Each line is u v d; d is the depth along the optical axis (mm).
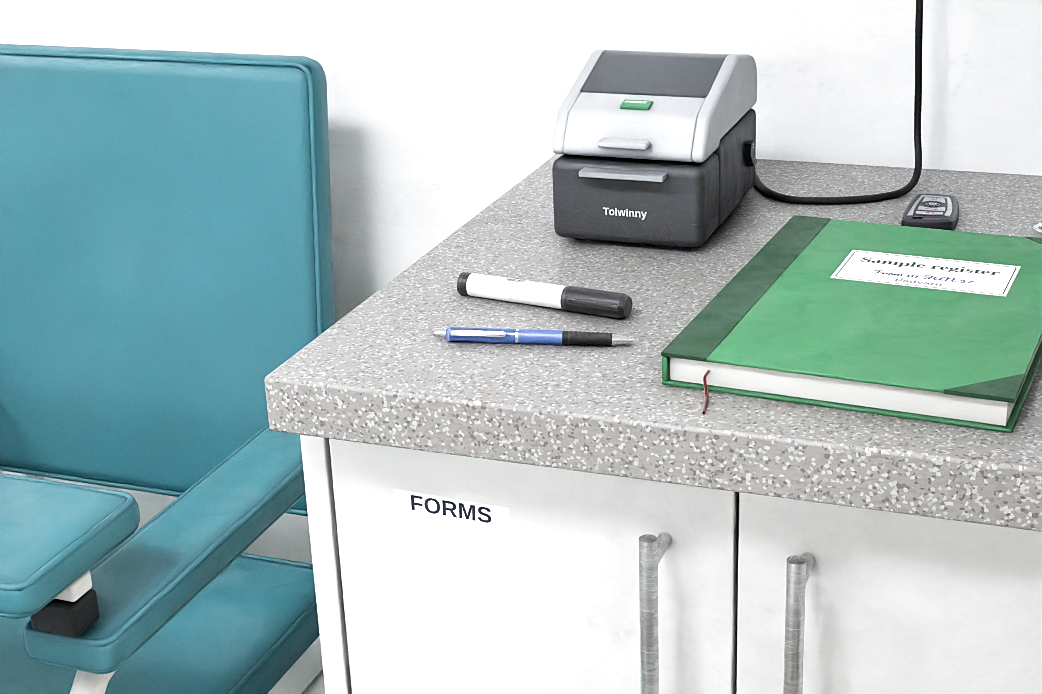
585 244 1293
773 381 994
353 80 1637
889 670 1019
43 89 1625
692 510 1028
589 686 1107
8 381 1739
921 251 1178
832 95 1470
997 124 1427
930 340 1017
